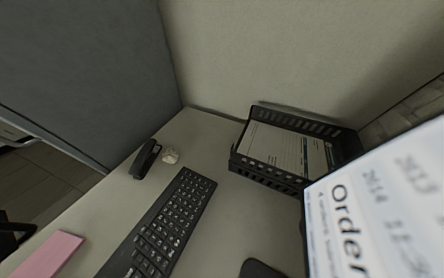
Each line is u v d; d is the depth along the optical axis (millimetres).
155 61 498
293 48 378
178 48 528
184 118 617
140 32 418
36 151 1332
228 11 382
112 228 321
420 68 320
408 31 293
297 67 405
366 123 437
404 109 355
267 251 298
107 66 368
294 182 342
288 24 349
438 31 283
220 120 614
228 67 495
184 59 551
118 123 447
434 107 301
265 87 489
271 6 340
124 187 388
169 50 552
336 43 338
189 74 594
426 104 317
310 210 230
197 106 724
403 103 362
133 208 351
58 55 289
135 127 513
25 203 1020
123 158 511
